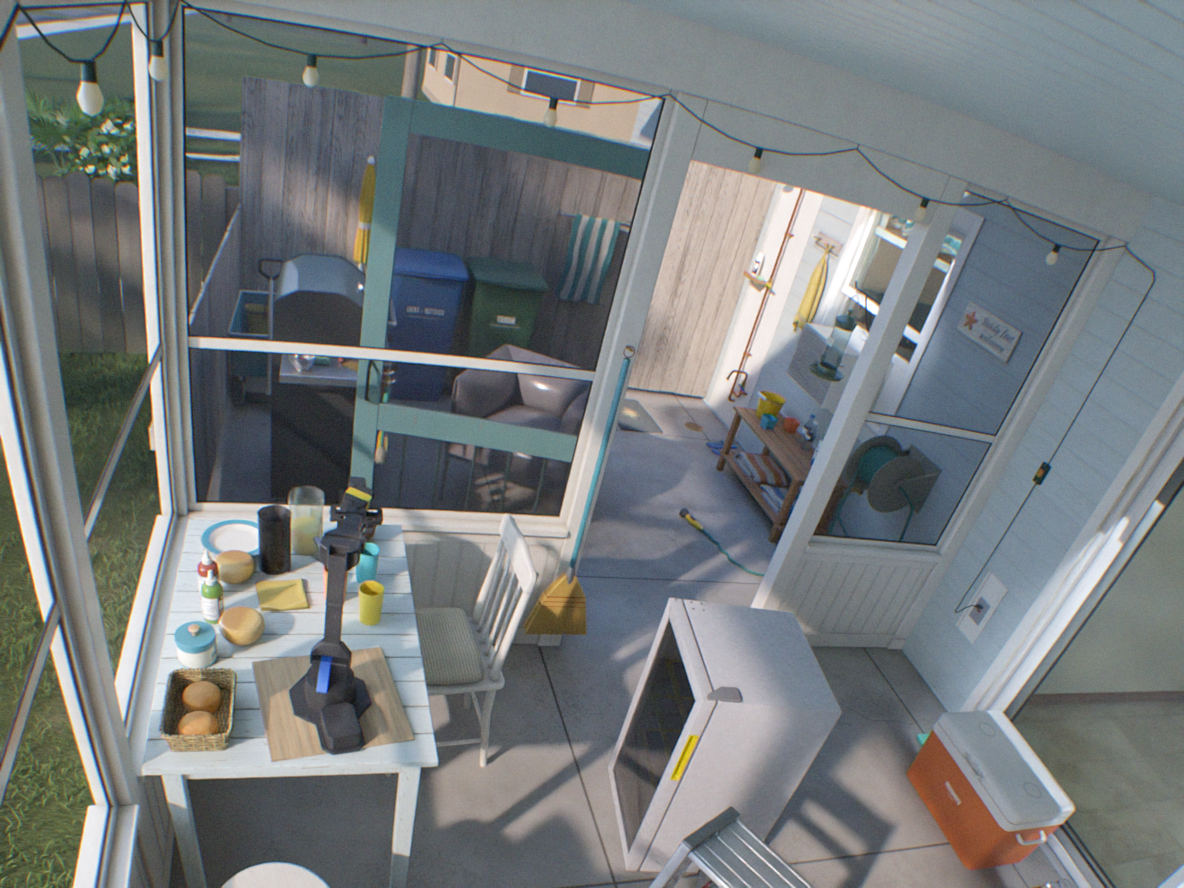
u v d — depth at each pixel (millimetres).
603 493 4851
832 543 3703
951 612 3963
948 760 3291
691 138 2302
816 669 2507
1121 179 2571
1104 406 3065
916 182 2550
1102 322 3042
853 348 4424
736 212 5394
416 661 2290
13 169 947
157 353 2246
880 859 3138
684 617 2550
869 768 3533
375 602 2301
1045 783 3129
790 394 5275
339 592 1900
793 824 3176
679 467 5376
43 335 1128
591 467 3069
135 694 2069
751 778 2537
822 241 4826
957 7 721
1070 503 3259
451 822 2812
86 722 1603
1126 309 2930
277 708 2025
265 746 1938
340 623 1944
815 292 4855
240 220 4580
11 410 1142
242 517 2819
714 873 1952
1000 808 3012
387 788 2855
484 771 3021
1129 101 900
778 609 3897
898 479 4004
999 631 3666
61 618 1425
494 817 2872
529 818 2905
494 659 2755
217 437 4173
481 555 3240
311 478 3865
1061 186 2661
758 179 5256
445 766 2995
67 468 1305
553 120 2132
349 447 3807
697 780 2509
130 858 1748
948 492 3955
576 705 3405
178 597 2257
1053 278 3251
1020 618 3545
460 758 3041
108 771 1752
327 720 1965
